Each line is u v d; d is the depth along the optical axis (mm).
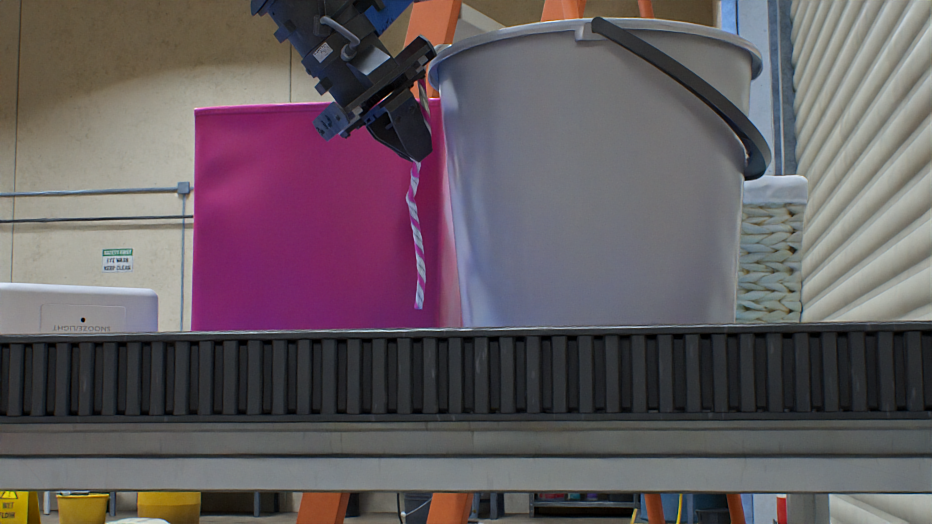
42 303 884
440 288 1327
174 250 11630
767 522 7321
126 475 683
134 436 697
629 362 615
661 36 974
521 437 666
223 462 676
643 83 969
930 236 2116
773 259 1393
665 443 655
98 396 652
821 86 3498
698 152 986
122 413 655
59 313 890
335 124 1011
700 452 652
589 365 615
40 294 883
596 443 660
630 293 964
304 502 2059
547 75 976
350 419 627
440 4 2029
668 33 975
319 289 1343
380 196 1341
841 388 600
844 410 616
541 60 978
